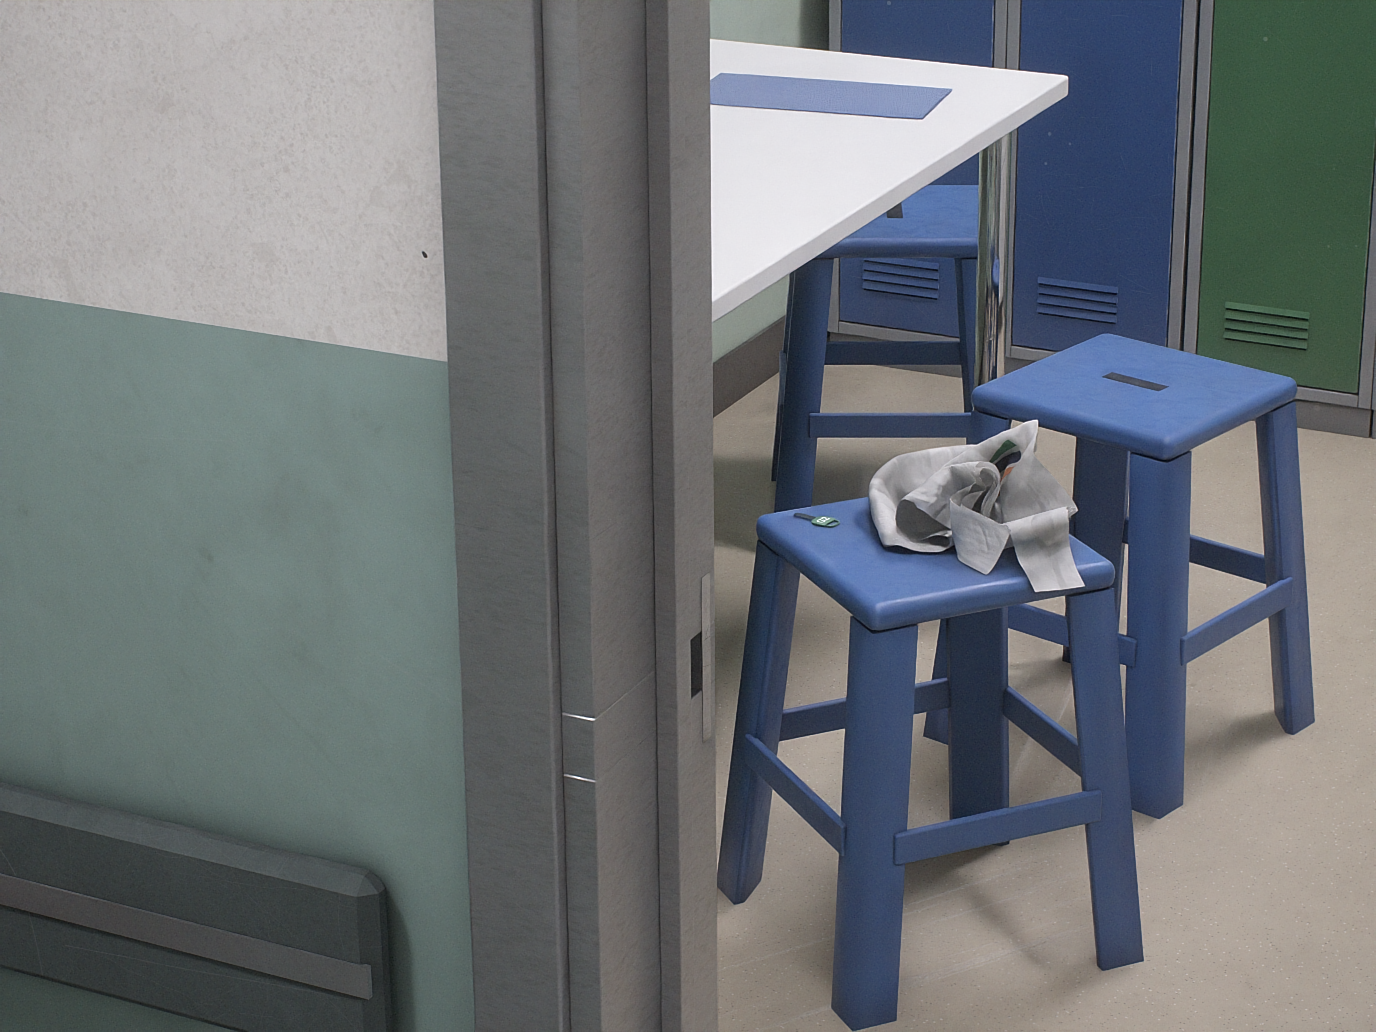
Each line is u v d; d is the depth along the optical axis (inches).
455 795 59.79
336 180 56.24
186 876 62.48
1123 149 188.73
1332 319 186.38
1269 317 188.13
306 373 58.00
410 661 59.18
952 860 138.80
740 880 134.81
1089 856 128.22
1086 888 136.27
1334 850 139.28
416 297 56.31
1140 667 141.23
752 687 131.73
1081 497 153.82
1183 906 134.67
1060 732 132.23
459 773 59.56
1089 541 155.03
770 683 131.05
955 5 190.49
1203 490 180.56
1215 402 141.86
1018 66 190.04
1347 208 183.66
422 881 60.89
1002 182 153.65
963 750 138.37
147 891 63.11
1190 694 154.72
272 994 62.51
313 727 60.82
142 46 57.17
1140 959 130.25
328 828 61.52
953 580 122.87
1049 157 191.07
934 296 197.65
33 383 61.08
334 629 59.75
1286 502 146.30
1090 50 187.55
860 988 125.00
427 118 54.92
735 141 142.57
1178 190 188.03
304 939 61.62
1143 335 192.23
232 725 61.74
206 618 61.11
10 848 64.46
